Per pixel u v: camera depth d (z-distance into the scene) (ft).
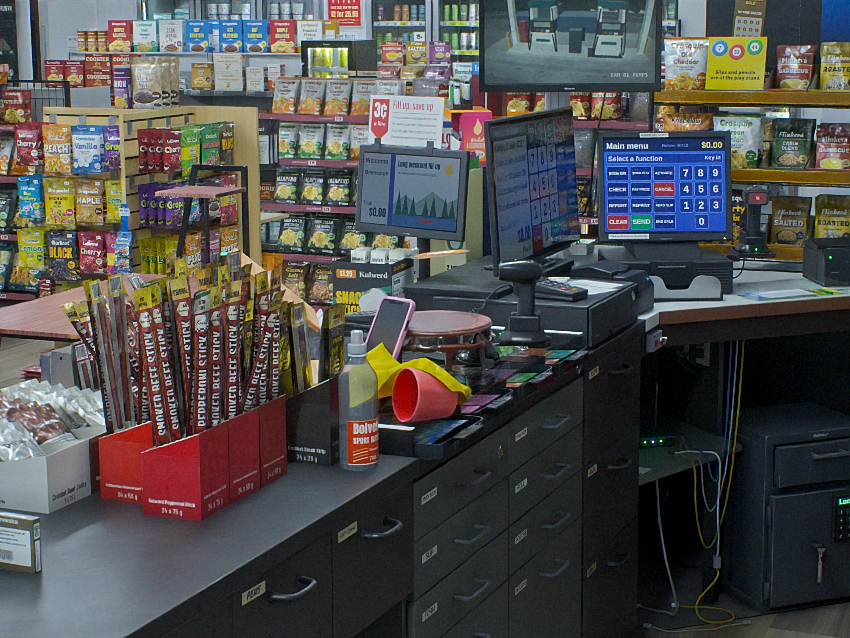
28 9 37.239
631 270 15.853
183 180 25.163
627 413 15.165
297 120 31.427
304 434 10.591
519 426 12.579
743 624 16.659
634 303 15.068
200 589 8.353
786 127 18.438
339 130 31.532
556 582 13.624
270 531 9.262
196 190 21.193
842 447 16.866
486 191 16.422
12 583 8.462
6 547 8.642
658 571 18.184
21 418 10.223
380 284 14.682
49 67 41.408
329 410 10.496
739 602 17.238
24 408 10.426
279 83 31.896
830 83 18.079
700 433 17.324
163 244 23.807
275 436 10.230
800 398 19.403
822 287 17.022
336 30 40.614
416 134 15.566
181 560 8.790
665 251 16.794
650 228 16.893
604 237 16.885
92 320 9.771
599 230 16.890
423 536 11.033
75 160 24.356
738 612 16.957
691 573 18.115
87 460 9.934
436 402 10.867
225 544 9.045
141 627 7.860
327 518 9.585
